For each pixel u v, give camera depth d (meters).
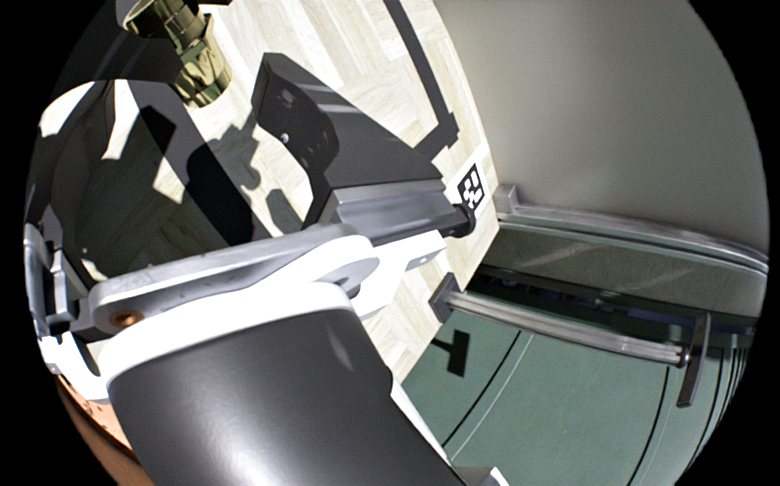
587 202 0.416
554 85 0.321
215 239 0.190
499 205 0.510
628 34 0.183
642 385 0.382
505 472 0.377
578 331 0.284
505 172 0.494
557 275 0.691
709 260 0.230
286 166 0.226
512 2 0.261
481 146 0.457
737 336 0.184
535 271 0.739
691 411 0.205
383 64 0.282
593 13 0.199
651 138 0.260
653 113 0.233
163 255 0.158
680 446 0.147
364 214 0.069
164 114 0.140
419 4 0.304
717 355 0.243
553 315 0.677
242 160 0.197
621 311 0.569
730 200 0.166
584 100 0.305
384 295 0.064
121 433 0.430
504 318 0.348
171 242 0.163
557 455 0.362
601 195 0.387
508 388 0.553
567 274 0.663
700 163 0.204
